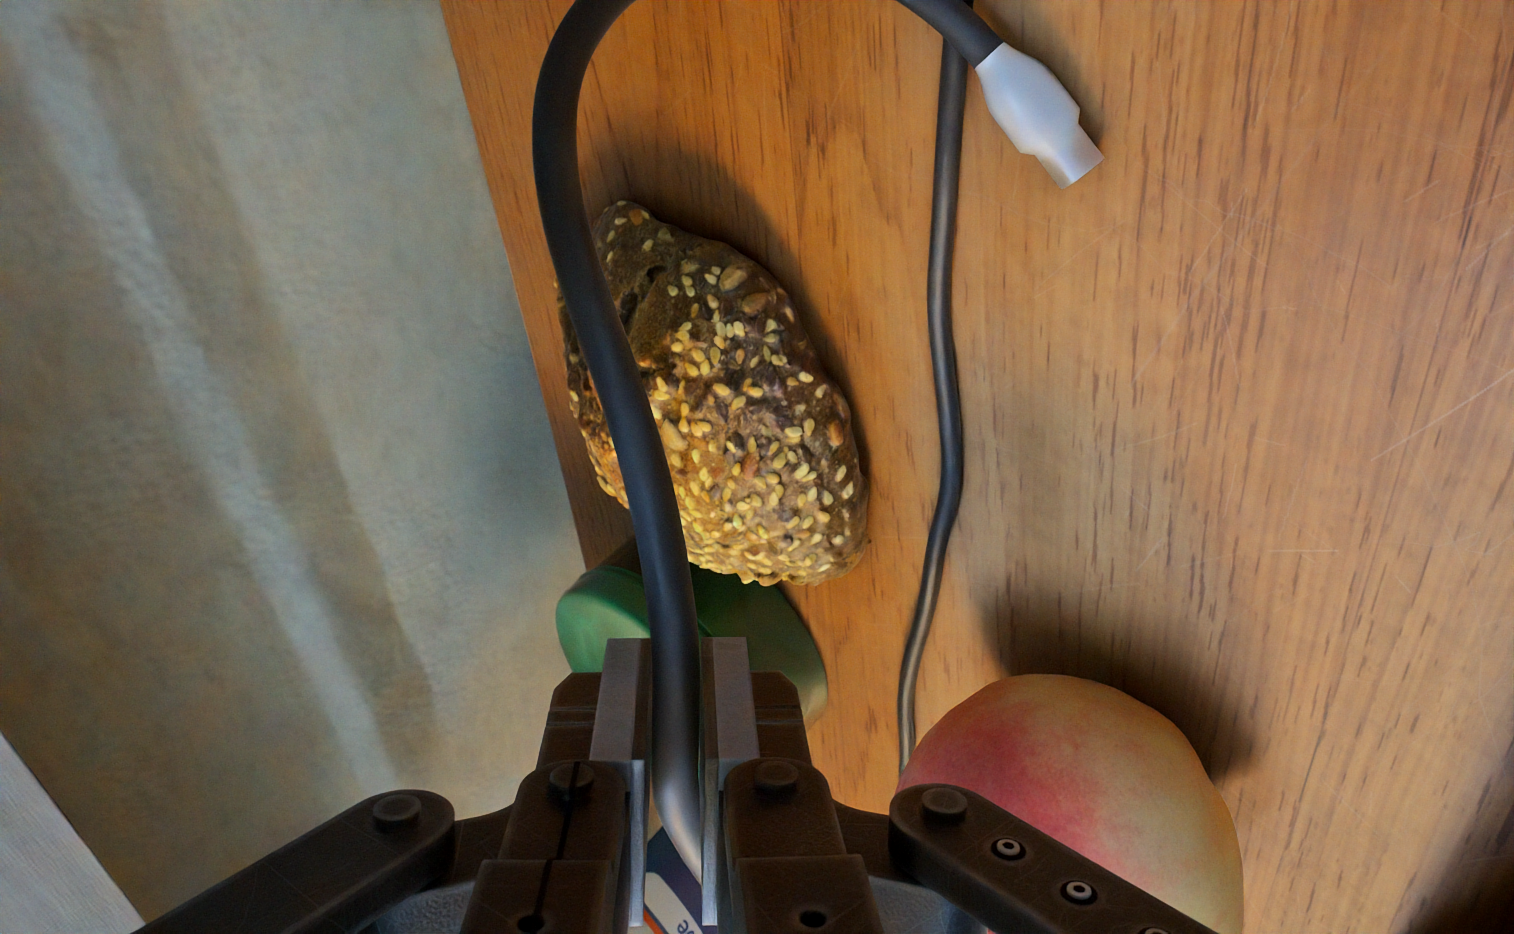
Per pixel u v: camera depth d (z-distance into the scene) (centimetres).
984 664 33.0
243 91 34.5
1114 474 26.1
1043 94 21.5
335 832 12.5
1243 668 26.5
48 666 35.3
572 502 46.0
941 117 23.7
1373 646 23.7
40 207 31.2
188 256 34.8
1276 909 29.8
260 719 42.2
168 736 39.4
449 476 45.5
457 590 47.8
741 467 30.0
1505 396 19.4
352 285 39.4
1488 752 23.1
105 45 31.1
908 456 30.7
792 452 30.0
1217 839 25.8
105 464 34.8
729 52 27.6
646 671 16.5
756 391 29.4
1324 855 27.7
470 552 47.7
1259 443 23.2
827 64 25.7
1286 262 20.9
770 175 28.8
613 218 32.2
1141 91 21.1
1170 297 22.9
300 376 39.0
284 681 42.5
